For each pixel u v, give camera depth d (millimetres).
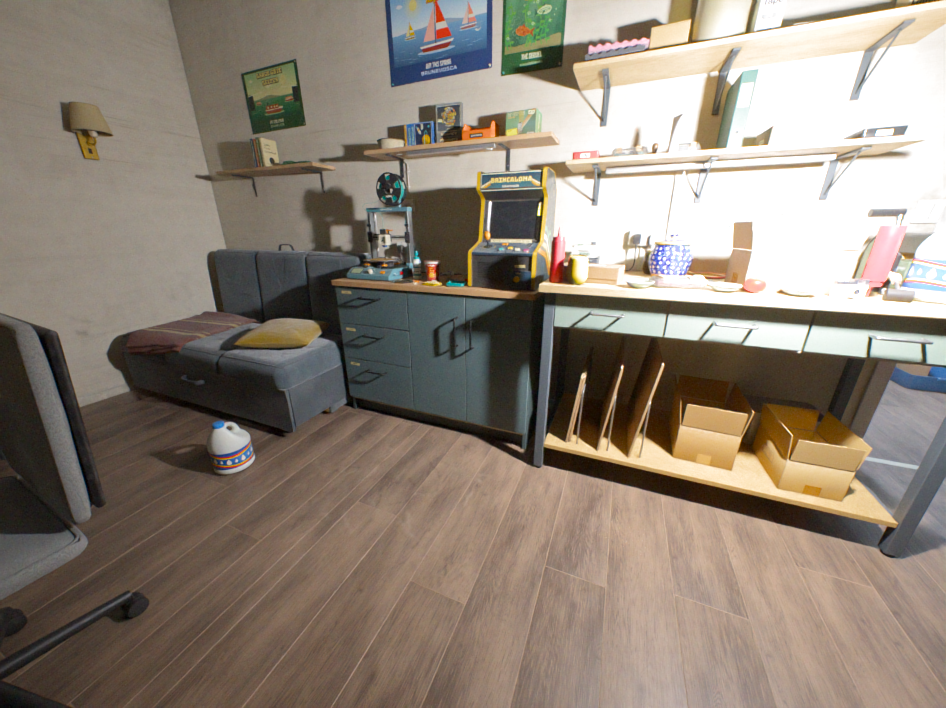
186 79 2472
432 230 2102
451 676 864
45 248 1972
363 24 1881
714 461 1401
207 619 991
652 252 1461
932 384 2356
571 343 1987
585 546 1218
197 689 840
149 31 2258
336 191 2280
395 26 1819
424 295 1678
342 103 2071
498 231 1641
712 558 1173
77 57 1989
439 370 1784
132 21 2179
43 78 1887
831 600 1040
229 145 2511
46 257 1980
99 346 2234
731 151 1271
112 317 2273
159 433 1896
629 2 1439
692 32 1301
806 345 1081
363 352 1951
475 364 1689
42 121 1903
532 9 1571
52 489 697
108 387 2300
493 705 811
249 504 1405
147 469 1611
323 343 2007
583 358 1987
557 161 1725
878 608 1018
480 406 1755
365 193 2201
